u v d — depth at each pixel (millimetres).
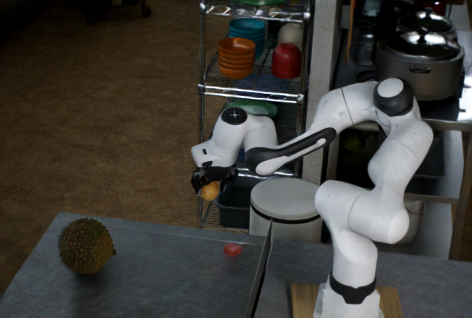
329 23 3545
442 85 3689
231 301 2512
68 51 6589
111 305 2477
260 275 2607
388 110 2363
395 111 2356
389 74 3720
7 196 4731
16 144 5258
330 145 3805
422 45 3687
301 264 2684
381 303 2502
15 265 4181
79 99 5847
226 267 2657
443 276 2654
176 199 4763
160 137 5401
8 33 6877
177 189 4857
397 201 2229
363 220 2222
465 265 2709
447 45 3716
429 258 2735
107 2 7106
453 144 4277
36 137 5346
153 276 2604
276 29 4355
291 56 3842
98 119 5592
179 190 4848
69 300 2491
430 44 3697
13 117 5576
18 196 4735
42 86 6012
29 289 2529
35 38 6802
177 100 5886
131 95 5931
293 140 2481
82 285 2554
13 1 6653
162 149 5264
